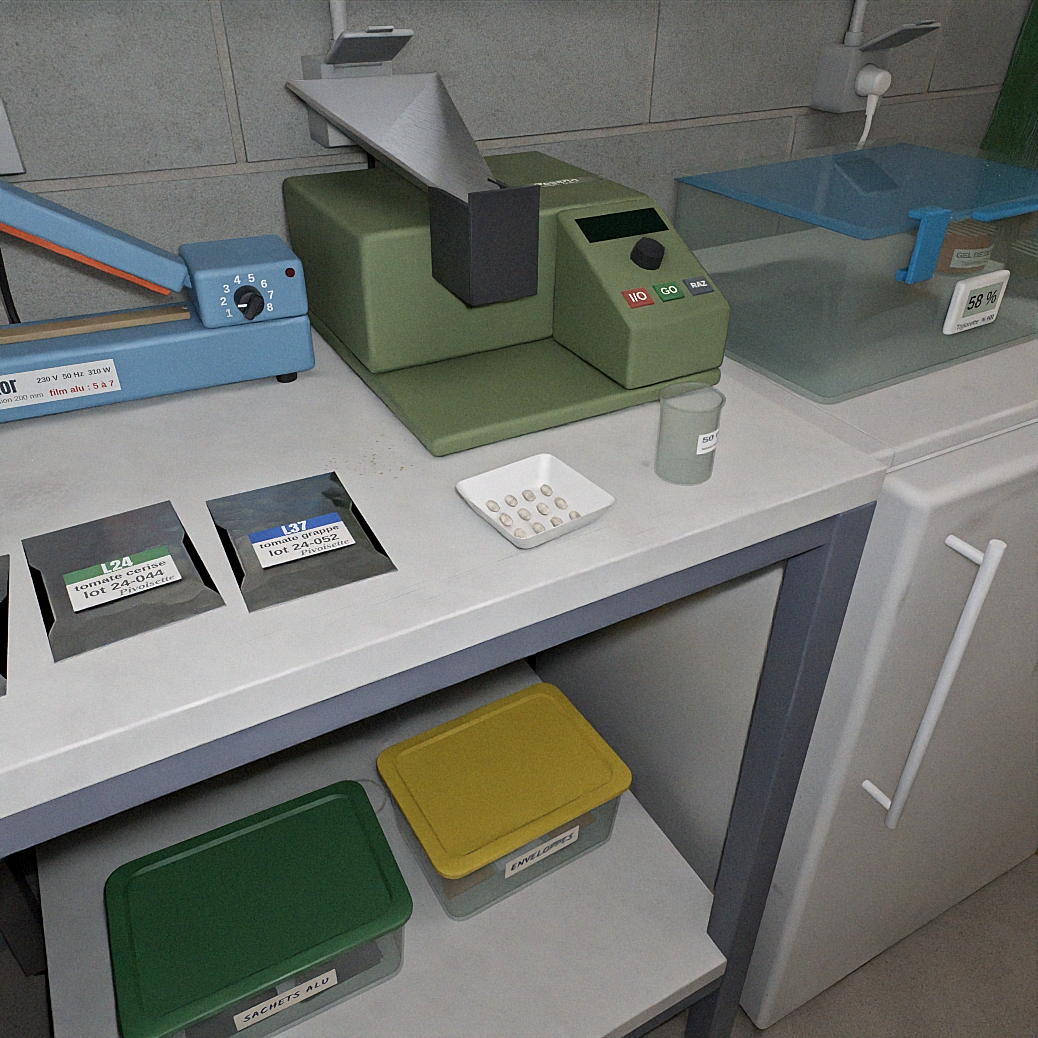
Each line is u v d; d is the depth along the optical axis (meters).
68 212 0.650
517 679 1.342
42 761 0.415
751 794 0.850
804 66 1.166
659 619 1.059
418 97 0.806
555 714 1.128
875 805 0.926
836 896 1.005
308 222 0.755
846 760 0.838
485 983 0.958
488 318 0.741
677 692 1.068
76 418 0.694
